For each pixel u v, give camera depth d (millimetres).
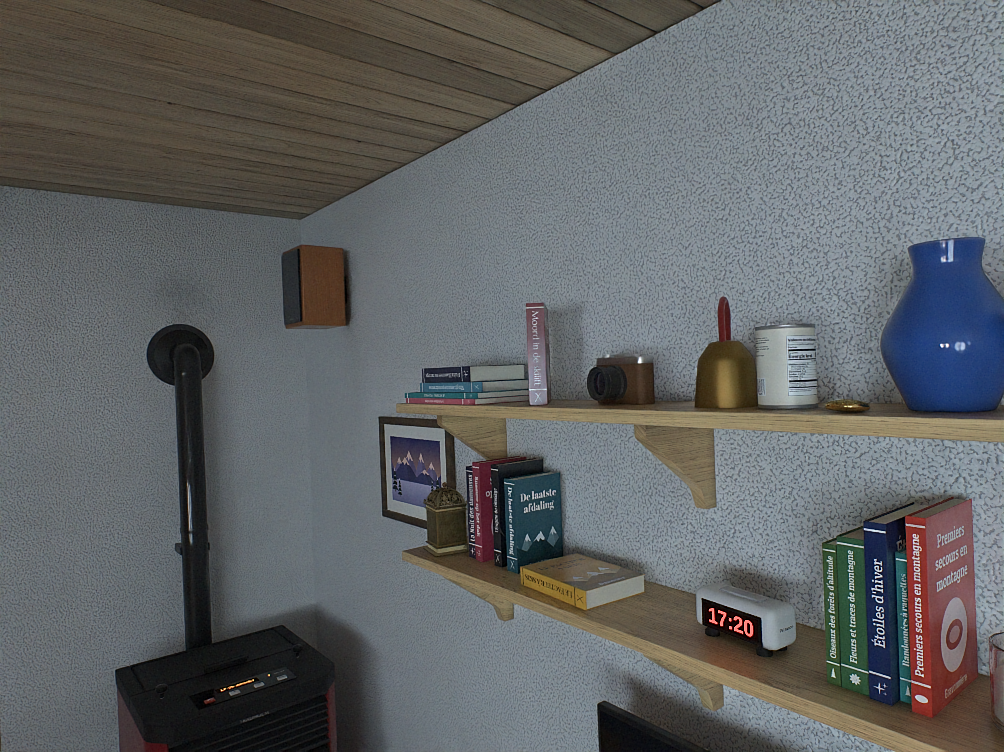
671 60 1185
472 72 1333
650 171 1229
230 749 1737
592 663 1387
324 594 2450
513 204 1537
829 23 969
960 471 859
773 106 1040
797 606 1036
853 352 958
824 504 998
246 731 1755
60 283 2037
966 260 734
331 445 2359
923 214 882
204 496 2184
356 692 2268
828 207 979
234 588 2336
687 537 1192
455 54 1256
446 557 1477
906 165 896
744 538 1103
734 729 1130
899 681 790
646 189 1238
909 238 896
